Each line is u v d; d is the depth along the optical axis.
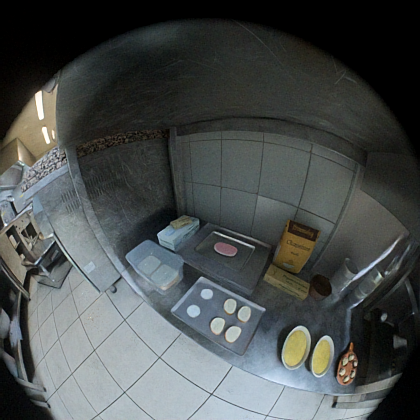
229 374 0.411
